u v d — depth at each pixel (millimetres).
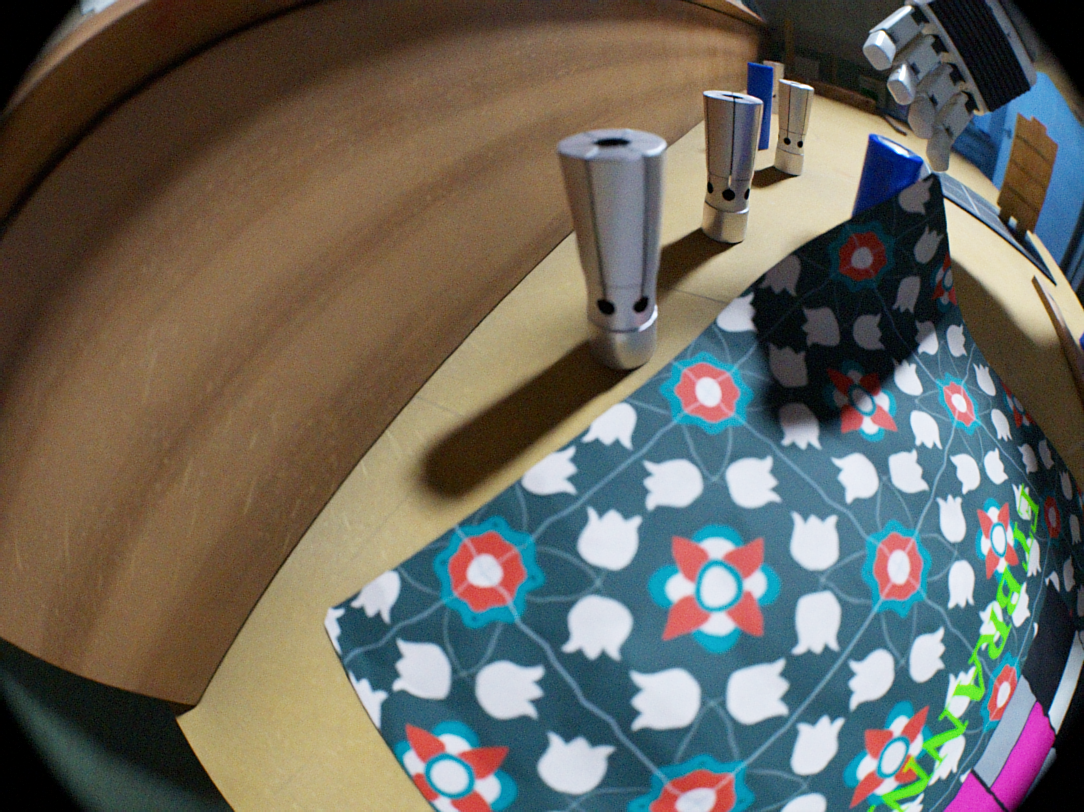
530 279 141
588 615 73
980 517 57
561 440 100
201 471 61
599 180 65
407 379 110
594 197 68
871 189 69
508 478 96
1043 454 54
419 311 104
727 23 229
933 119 80
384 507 96
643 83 153
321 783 51
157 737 136
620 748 55
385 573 83
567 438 100
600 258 82
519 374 115
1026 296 98
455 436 105
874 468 77
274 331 69
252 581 79
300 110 51
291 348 74
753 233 142
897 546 64
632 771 51
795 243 136
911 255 75
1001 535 51
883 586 60
